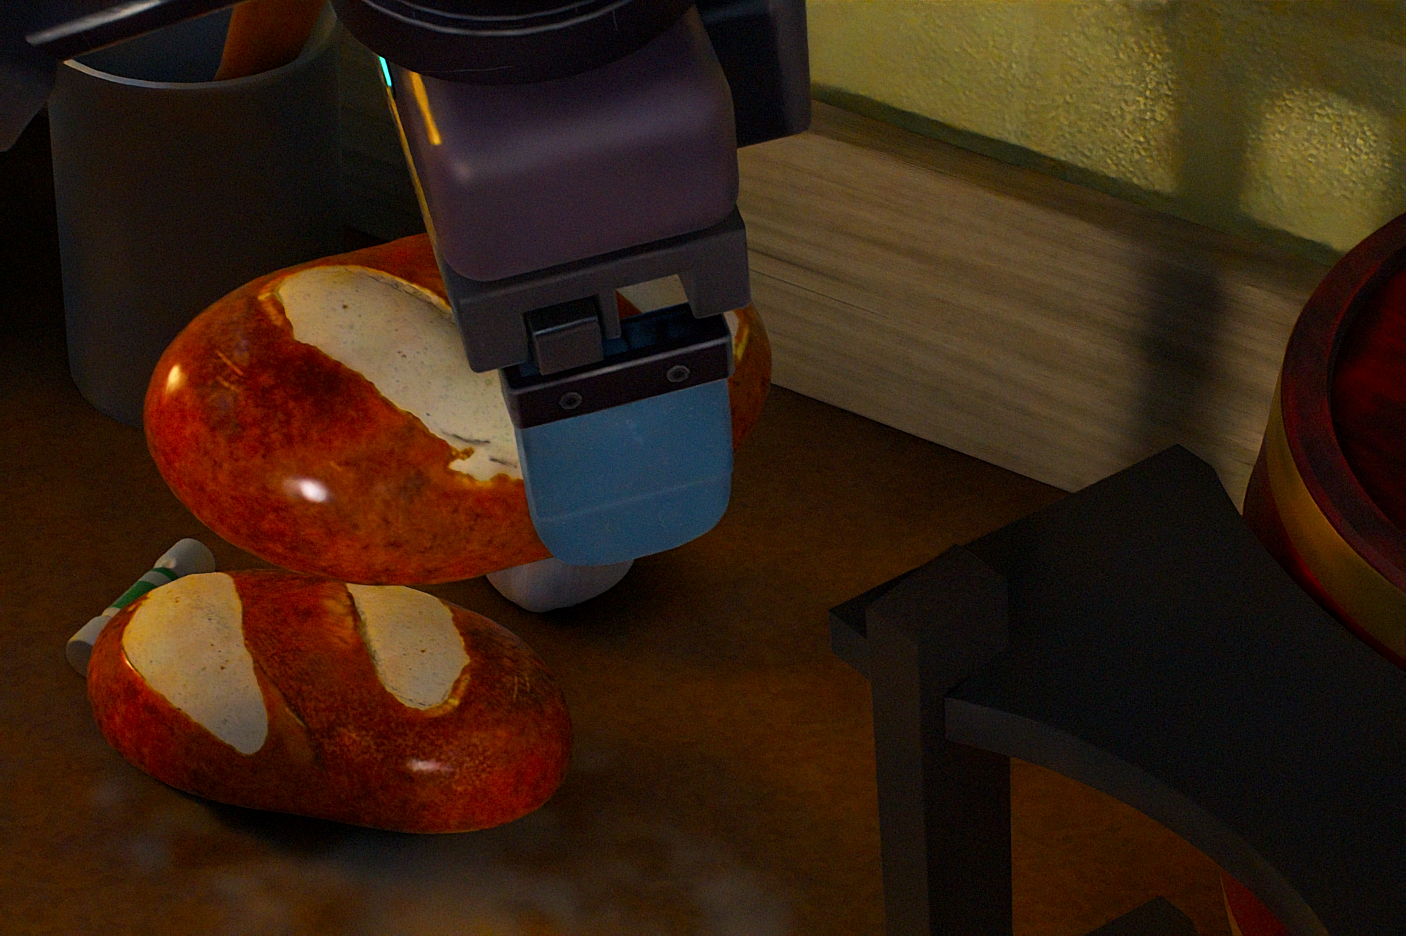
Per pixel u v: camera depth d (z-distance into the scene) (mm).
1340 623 607
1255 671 596
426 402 624
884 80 977
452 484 624
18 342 1014
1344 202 913
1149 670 598
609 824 839
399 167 1052
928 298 963
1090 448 957
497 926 805
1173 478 631
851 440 989
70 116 930
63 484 953
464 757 803
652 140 557
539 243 568
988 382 966
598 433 603
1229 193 932
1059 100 947
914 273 961
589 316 583
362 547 626
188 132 918
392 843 829
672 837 836
